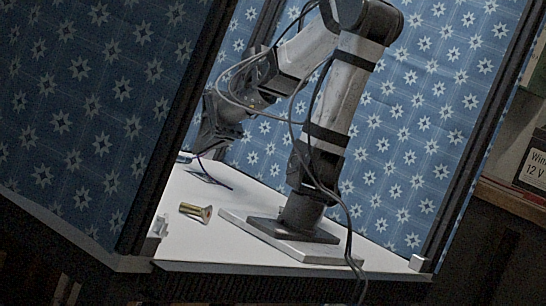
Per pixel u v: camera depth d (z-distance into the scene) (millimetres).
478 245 3428
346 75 1616
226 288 1330
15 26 1330
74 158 1242
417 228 1936
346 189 2037
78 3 1243
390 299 1721
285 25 2171
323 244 1670
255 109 1679
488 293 3276
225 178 2020
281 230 1591
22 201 1301
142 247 1215
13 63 1306
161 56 1182
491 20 1888
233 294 1352
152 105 1179
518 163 3379
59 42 1254
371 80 2026
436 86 1944
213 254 1372
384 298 1700
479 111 1895
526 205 2691
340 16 1632
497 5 1884
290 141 2127
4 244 2750
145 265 1230
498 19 1881
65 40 1249
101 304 1214
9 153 1284
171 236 1378
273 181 2137
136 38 1203
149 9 1196
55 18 1263
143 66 1196
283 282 1432
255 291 1385
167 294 1239
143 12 1200
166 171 1193
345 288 1580
